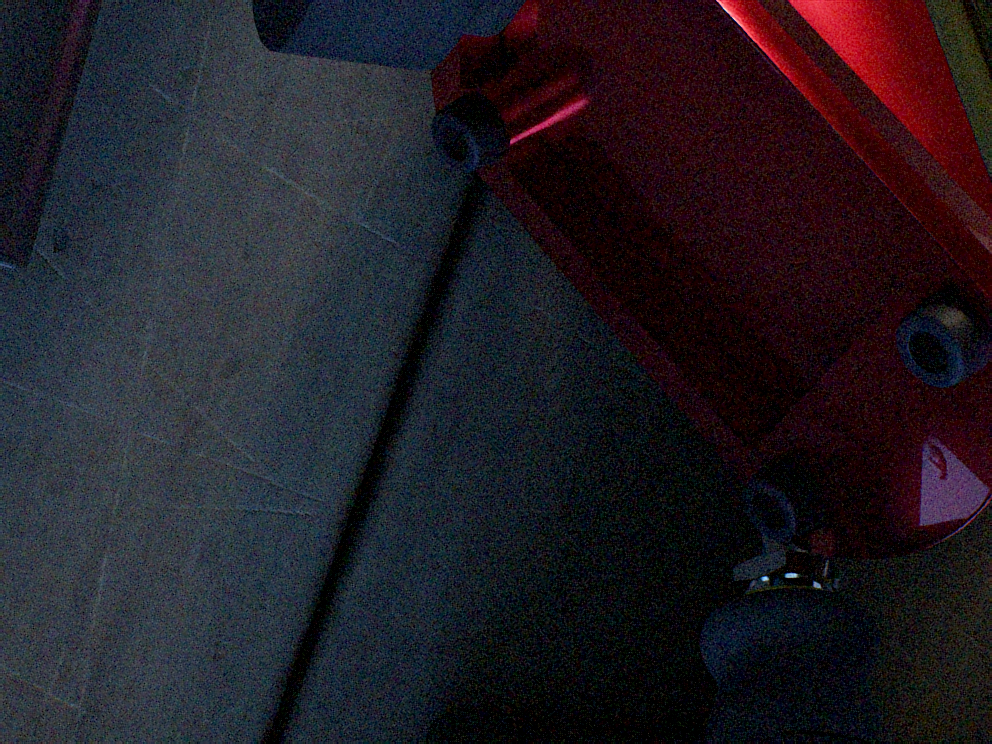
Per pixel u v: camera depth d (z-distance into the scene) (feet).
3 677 1.193
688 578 1.260
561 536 1.247
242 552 1.215
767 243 1.103
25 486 1.194
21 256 1.009
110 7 1.199
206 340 1.210
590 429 1.249
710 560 1.262
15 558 1.193
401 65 0.230
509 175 1.192
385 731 1.230
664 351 1.157
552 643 1.246
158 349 1.206
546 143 1.206
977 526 1.291
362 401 1.226
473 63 1.190
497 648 1.241
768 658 1.093
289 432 1.219
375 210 1.226
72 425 1.198
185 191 1.207
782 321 1.120
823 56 1.021
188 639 1.210
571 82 1.164
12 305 1.191
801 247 1.085
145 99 1.203
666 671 1.258
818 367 1.114
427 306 1.266
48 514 1.196
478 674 1.239
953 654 1.289
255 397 1.215
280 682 1.221
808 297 1.097
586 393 1.248
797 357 1.123
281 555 1.219
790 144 1.059
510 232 1.240
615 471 1.252
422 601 1.233
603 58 1.136
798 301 1.104
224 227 1.211
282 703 1.252
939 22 0.244
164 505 1.207
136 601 1.205
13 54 0.993
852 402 1.062
